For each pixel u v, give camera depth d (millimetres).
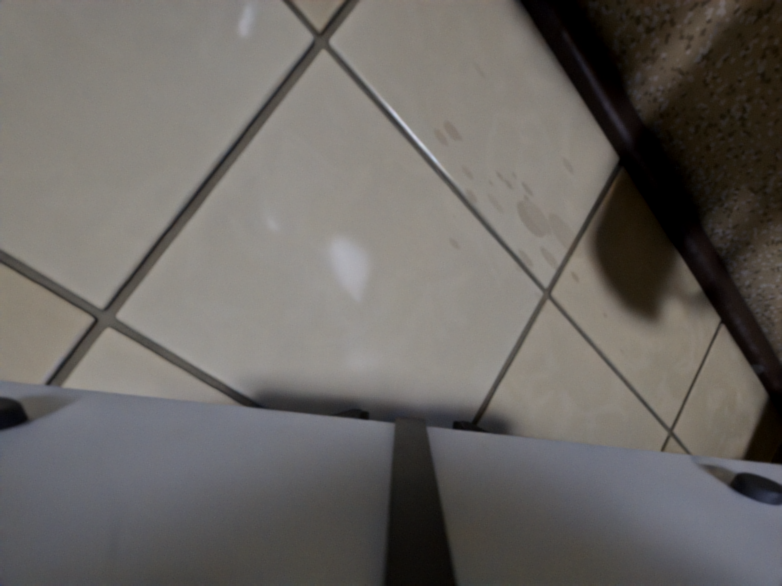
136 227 129
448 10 171
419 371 181
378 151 163
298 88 147
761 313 289
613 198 227
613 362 240
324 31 151
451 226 181
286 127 147
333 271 159
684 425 280
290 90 146
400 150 167
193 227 136
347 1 154
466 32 176
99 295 127
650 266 247
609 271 231
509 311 201
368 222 164
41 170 118
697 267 261
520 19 187
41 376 122
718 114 203
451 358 188
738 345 301
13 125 114
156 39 127
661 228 248
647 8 182
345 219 160
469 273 188
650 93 209
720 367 293
